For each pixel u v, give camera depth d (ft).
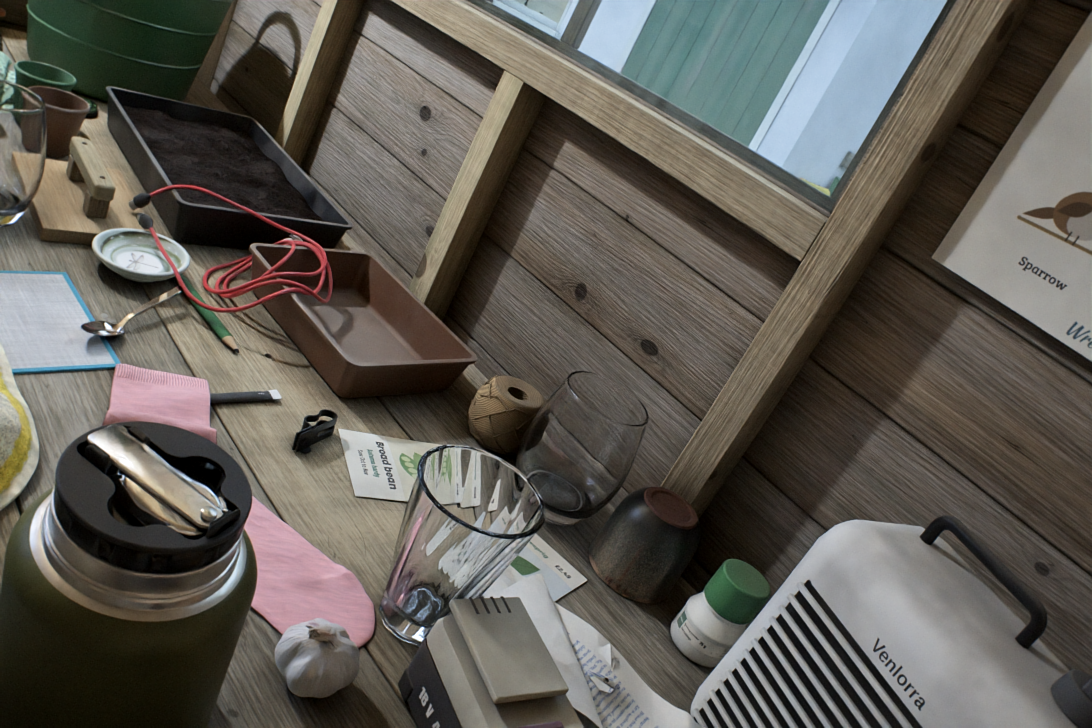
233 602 1.134
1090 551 1.876
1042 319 1.908
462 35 3.147
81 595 1.003
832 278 2.178
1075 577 1.898
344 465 2.218
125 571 0.995
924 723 1.357
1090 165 1.824
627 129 2.626
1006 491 2.012
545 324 3.076
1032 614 1.446
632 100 2.710
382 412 2.536
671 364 2.706
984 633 1.426
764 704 1.656
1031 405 1.969
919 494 2.166
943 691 1.345
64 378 1.962
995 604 1.564
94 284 2.378
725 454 2.417
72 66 3.535
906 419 2.189
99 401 1.955
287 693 1.513
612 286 2.863
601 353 2.901
